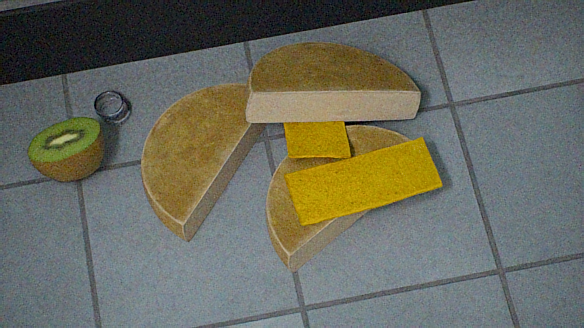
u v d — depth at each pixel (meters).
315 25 1.192
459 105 1.156
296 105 1.102
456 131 1.144
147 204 1.121
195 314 1.073
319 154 1.086
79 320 1.074
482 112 1.152
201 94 1.139
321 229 1.072
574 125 1.143
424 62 1.178
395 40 1.190
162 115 1.130
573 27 1.190
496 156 1.132
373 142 1.111
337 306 1.072
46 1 1.108
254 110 1.094
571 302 1.068
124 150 1.146
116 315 1.075
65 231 1.111
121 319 1.073
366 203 1.078
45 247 1.105
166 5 1.131
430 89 1.165
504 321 1.062
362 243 1.098
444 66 1.175
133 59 1.183
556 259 1.086
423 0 1.191
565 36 1.186
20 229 1.114
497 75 1.169
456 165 1.129
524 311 1.066
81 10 1.116
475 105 1.156
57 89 1.177
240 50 1.190
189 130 1.120
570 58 1.175
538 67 1.172
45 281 1.091
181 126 1.123
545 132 1.141
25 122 1.162
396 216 1.108
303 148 1.091
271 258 1.094
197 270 1.091
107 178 1.133
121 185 1.130
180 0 1.129
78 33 1.140
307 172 1.096
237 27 1.173
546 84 1.163
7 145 1.152
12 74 1.169
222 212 1.115
